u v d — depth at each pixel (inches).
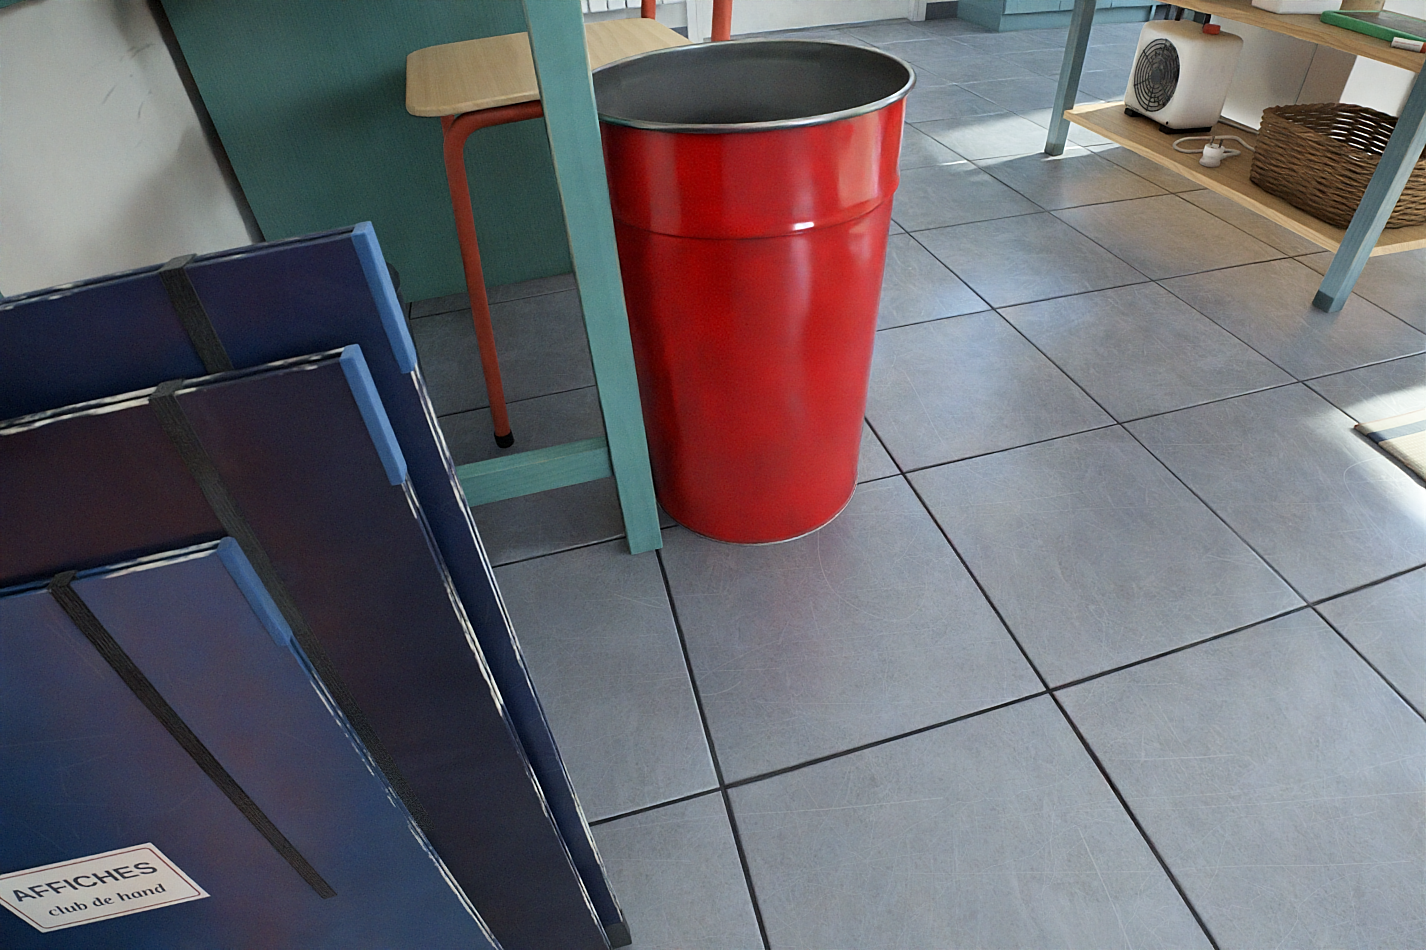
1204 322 46.01
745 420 28.71
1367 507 33.24
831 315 26.32
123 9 35.78
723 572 32.78
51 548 9.13
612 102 28.38
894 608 30.75
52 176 28.30
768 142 21.25
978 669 28.32
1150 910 21.51
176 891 13.38
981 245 55.59
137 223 34.39
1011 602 30.60
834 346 27.41
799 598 31.45
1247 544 32.14
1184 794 24.07
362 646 11.43
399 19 42.26
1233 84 64.16
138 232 34.35
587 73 20.38
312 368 8.74
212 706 11.00
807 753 26.21
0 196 25.05
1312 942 20.34
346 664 11.56
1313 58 55.68
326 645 11.24
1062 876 22.49
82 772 11.11
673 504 34.41
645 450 29.97
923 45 107.67
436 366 47.04
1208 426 38.29
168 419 8.59
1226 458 36.36
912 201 62.56
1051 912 21.74
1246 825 23.11
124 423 8.49
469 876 15.99
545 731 14.92
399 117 45.77
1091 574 31.42
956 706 27.21
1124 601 30.24
